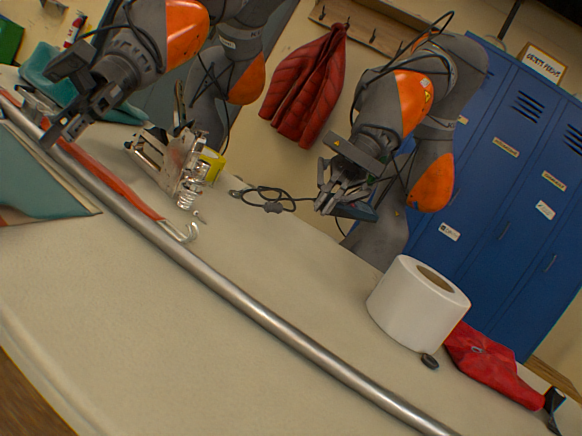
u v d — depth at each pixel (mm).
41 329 251
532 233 1682
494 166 1710
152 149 828
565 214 1611
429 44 883
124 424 223
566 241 1623
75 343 261
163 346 315
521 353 1756
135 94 3032
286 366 382
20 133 524
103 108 499
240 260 556
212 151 884
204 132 604
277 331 413
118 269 378
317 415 334
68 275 323
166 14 540
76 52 416
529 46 1613
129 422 227
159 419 244
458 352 601
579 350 2044
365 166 657
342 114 2403
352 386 393
